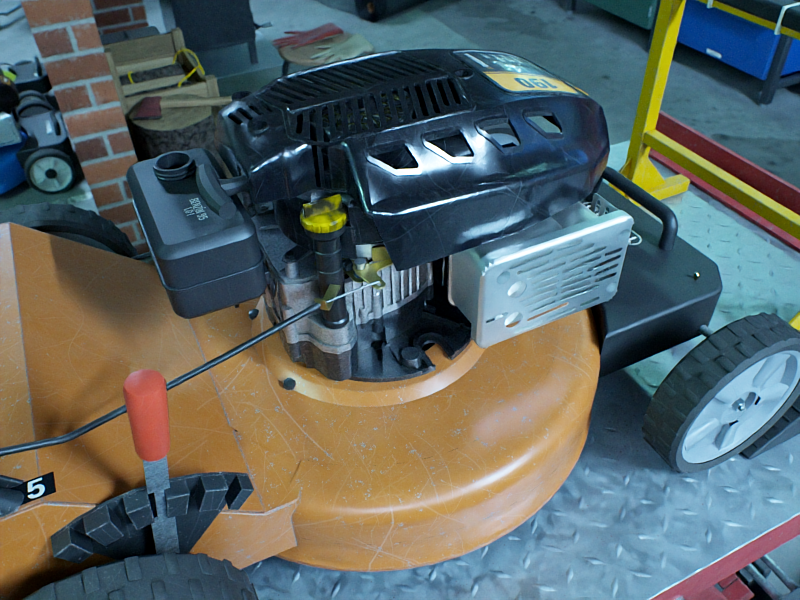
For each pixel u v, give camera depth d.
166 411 0.459
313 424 0.700
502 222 0.647
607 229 0.676
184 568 0.519
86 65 1.805
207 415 0.692
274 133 0.597
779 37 2.950
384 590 0.716
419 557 0.682
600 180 0.962
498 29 3.940
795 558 1.528
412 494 0.636
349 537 0.649
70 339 0.664
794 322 0.915
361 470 0.655
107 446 0.579
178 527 0.575
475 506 0.651
